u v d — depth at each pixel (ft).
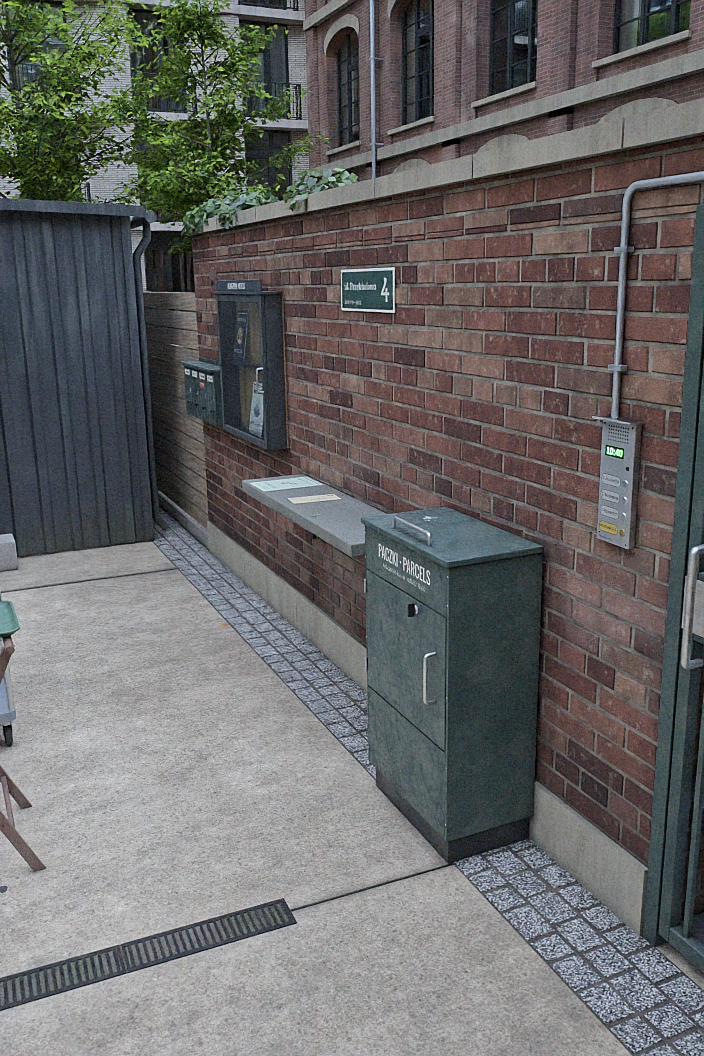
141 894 9.408
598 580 8.636
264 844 10.207
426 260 10.808
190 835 10.400
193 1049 7.490
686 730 7.817
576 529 8.845
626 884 8.745
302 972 8.303
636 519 8.071
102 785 11.475
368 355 12.534
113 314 20.788
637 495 7.999
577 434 8.652
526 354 9.236
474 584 9.036
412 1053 7.411
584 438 8.567
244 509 18.604
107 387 21.145
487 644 9.272
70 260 20.201
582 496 8.702
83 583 19.294
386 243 11.672
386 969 8.321
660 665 8.026
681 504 7.520
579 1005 7.868
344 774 11.626
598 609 8.710
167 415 23.888
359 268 12.464
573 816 9.399
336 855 9.988
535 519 9.439
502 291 9.474
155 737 12.668
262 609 17.522
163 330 23.155
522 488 9.586
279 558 16.993
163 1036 7.625
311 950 8.575
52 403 20.717
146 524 22.197
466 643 9.158
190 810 10.894
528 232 8.981
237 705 13.583
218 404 18.192
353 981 8.185
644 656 8.201
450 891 9.365
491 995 7.996
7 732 12.363
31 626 16.902
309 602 15.757
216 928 8.873
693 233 7.078
